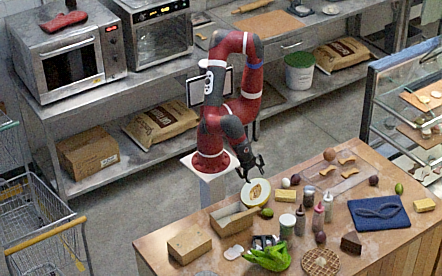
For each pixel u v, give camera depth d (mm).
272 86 5219
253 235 2943
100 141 4418
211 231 3005
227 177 4698
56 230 2965
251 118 3199
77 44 3711
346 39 5618
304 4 4958
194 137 4714
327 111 5348
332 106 5406
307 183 3263
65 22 3795
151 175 4734
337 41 5598
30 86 3921
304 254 2849
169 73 4159
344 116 5285
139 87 4072
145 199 4524
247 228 3015
